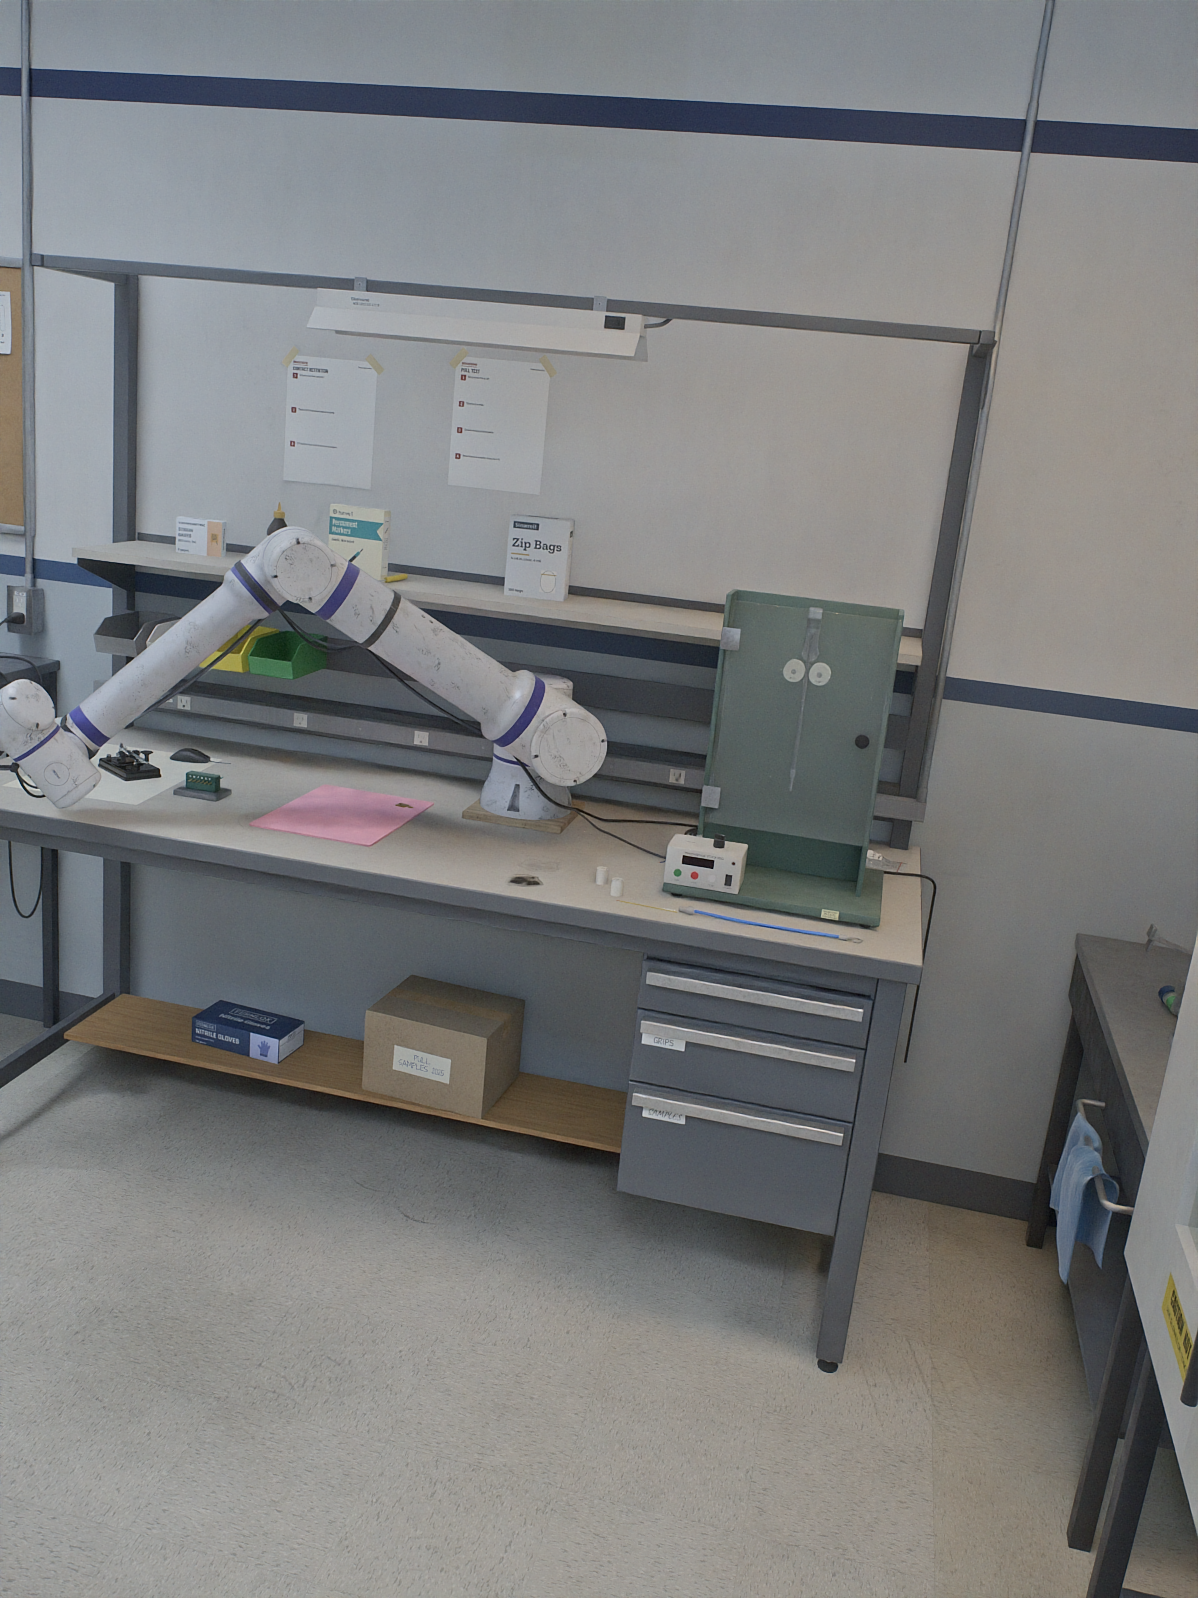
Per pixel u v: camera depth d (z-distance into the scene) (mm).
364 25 2874
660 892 2552
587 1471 2280
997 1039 3091
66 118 3066
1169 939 2952
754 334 2848
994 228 2699
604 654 3083
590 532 3024
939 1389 2568
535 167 2865
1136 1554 2215
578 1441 2346
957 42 2636
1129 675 2842
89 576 3324
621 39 2769
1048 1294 2900
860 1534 2203
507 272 2930
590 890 2524
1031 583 2842
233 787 2950
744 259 2817
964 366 2772
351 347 3045
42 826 2642
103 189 3086
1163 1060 2325
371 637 2519
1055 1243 3094
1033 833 2964
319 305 2651
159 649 2562
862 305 2787
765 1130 2462
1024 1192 3159
